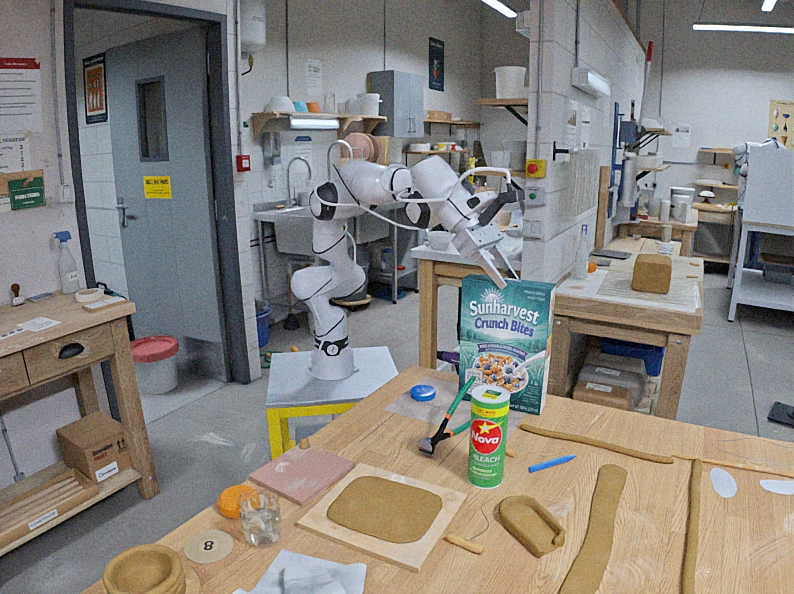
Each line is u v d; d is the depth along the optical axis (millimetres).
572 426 1140
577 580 705
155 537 1840
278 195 4070
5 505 1666
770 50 5241
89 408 2159
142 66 2794
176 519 1950
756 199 3840
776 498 847
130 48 2800
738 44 5406
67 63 1896
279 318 4140
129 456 2025
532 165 2023
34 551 1679
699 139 5931
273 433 1683
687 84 5830
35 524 1613
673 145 6104
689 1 5541
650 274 2214
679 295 2178
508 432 1121
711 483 912
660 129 3653
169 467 2291
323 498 889
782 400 2823
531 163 2055
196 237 2941
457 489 934
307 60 4096
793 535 749
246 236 2985
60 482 1851
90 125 3445
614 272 2583
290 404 1665
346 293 1786
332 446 1072
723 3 5354
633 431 1109
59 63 1871
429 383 1357
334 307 1815
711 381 3118
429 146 5597
